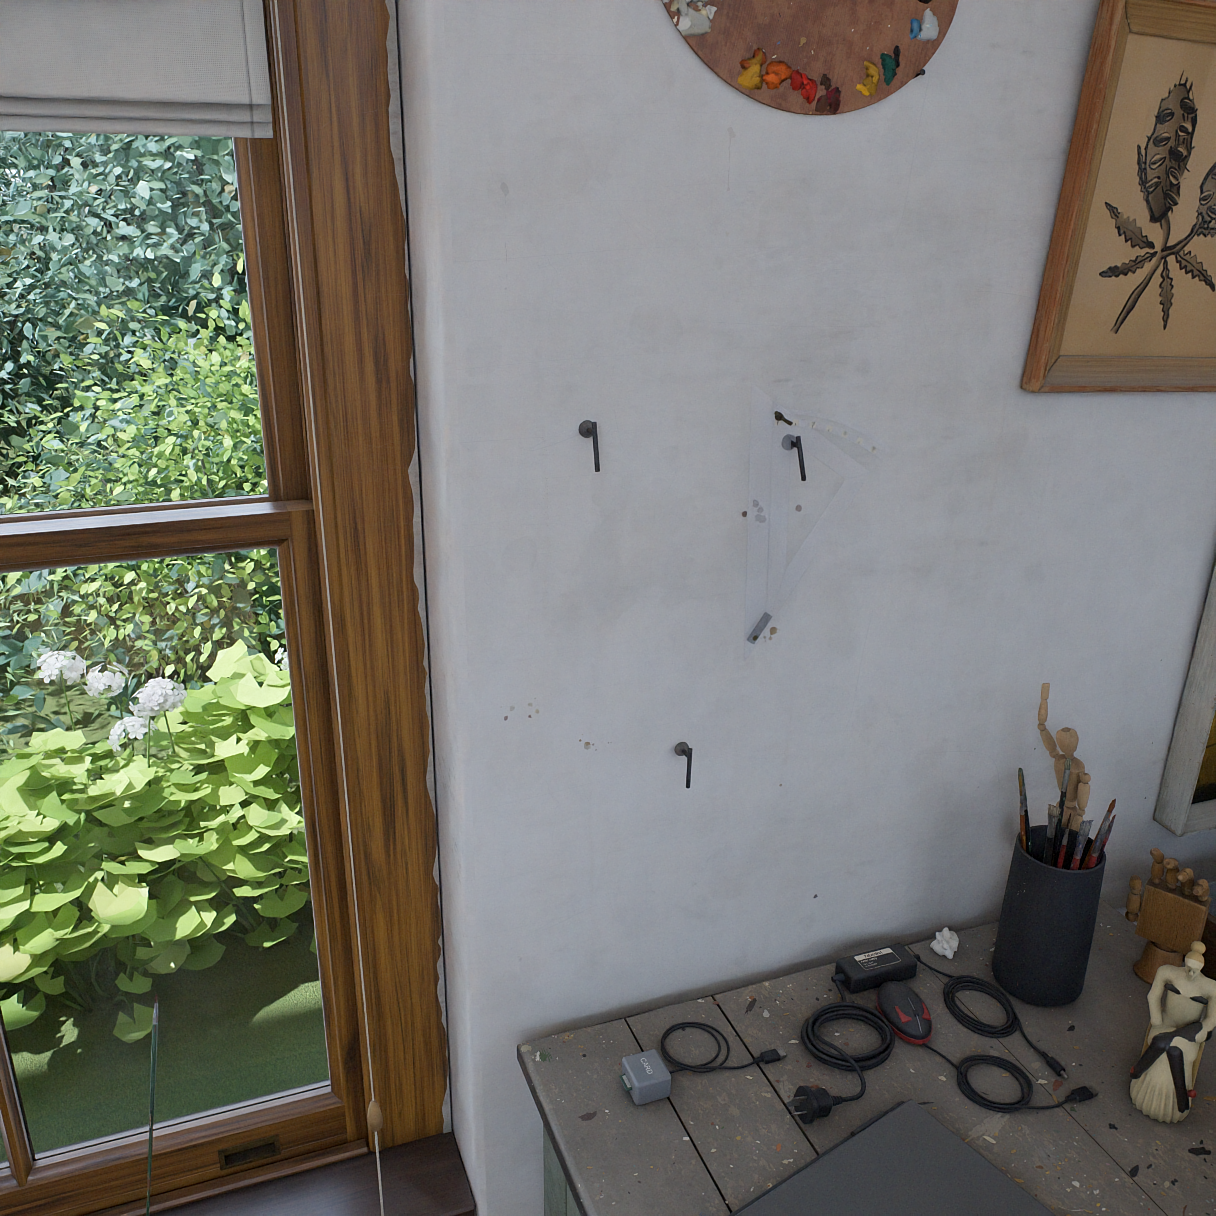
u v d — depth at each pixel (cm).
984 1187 116.1
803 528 132.4
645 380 118.6
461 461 114.3
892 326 127.2
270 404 126.1
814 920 155.9
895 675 145.4
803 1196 114.8
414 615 132.3
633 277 114.2
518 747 128.6
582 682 128.7
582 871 138.2
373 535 127.1
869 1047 139.0
